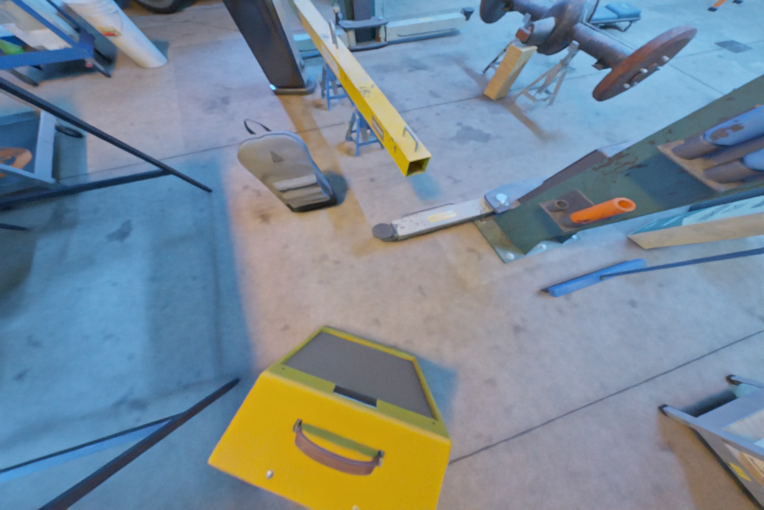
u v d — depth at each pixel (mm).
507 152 1168
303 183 773
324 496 322
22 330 786
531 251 906
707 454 645
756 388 716
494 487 614
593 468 632
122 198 1035
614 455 644
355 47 1566
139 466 631
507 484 617
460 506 598
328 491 324
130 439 499
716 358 753
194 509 594
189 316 808
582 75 1476
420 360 748
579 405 695
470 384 719
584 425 674
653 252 922
